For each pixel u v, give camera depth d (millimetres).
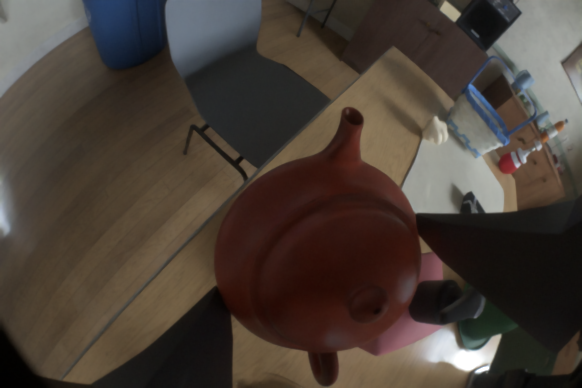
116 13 634
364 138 357
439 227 59
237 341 146
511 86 1157
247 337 152
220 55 635
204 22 498
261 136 609
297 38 1713
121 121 823
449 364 171
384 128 391
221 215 216
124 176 719
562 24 629
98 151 697
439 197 355
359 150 70
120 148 765
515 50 1086
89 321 286
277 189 63
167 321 129
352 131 65
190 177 863
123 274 514
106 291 427
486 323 187
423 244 290
